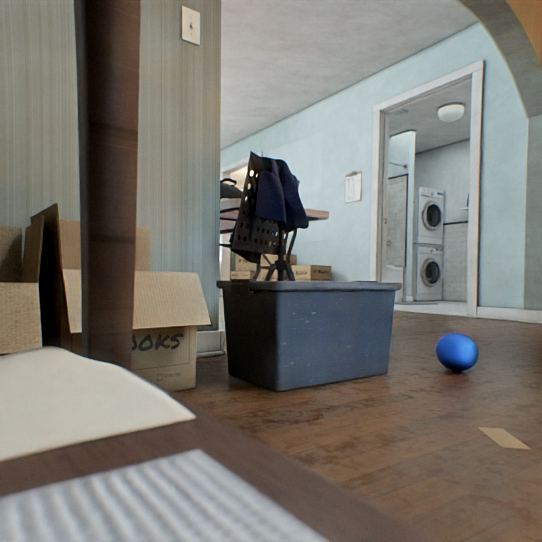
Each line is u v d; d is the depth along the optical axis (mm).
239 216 1564
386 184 4572
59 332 976
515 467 704
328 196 5116
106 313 441
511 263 3454
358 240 4729
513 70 3135
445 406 1033
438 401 1075
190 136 1597
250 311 1205
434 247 6776
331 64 4381
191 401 1037
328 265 5103
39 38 1325
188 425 270
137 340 1065
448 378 1334
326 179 5148
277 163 1733
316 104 5310
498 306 3531
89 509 166
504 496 609
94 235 433
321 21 3674
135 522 164
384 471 675
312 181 5349
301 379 1169
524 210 3307
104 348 441
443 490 620
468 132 6332
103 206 437
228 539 147
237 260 5906
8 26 1283
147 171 1508
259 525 156
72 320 919
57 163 1352
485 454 752
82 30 442
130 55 448
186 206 1590
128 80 448
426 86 4063
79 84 458
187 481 188
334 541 153
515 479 662
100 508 174
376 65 4399
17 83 1293
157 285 1072
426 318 3522
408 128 6166
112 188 441
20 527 155
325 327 1206
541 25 3010
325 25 3730
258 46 4064
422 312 4157
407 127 6127
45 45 1333
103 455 225
